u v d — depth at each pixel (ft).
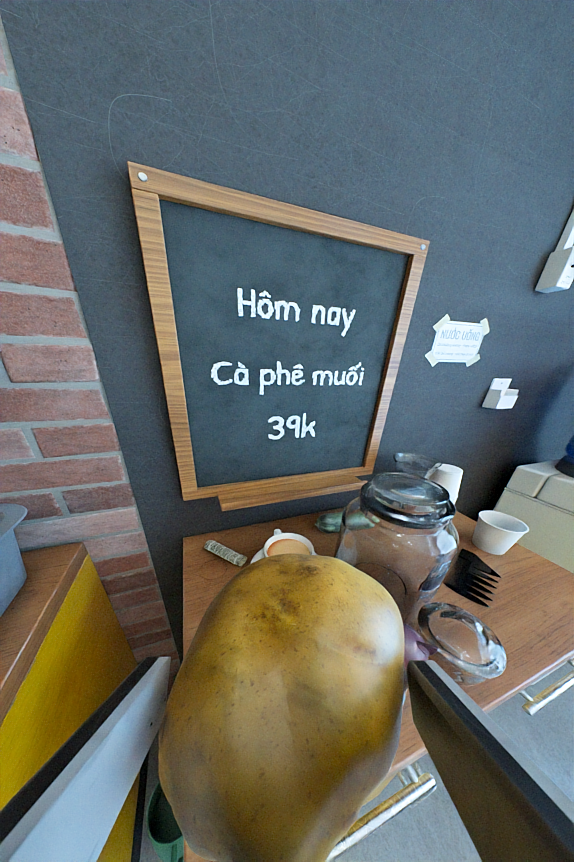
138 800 1.856
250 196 1.042
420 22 1.033
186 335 1.213
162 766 0.194
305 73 0.988
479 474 2.784
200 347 1.257
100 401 1.254
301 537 1.512
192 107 0.929
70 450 1.300
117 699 0.199
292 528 1.915
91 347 1.143
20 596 1.162
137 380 1.261
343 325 1.457
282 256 1.202
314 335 1.425
